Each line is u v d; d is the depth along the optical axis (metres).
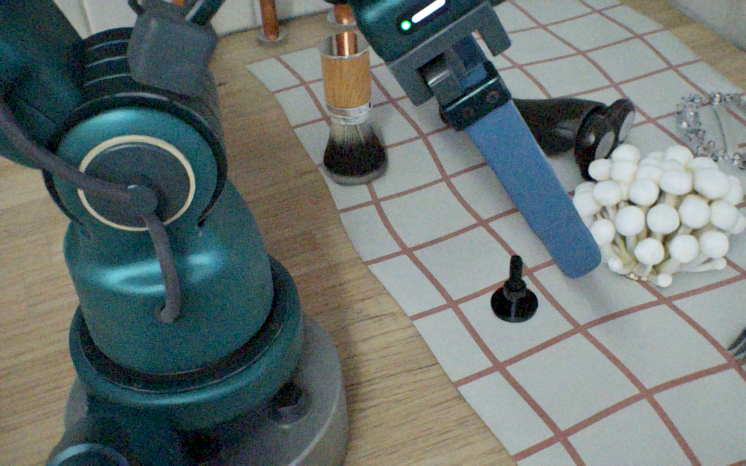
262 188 0.695
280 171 0.711
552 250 0.359
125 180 0.349
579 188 0.586
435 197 0.675
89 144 0.344
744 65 0.792
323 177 0.702
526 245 0.629
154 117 0.345
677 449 0.497
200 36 0.301
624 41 0.832
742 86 0.768
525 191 0.331
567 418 0.516
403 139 0.734
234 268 0.397
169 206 0.364
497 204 0.665
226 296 0.402
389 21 0.285
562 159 0.702
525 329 0.570
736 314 0.571
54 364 0.570
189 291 0.388
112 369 0.425
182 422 0.419
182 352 0.408
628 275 0.597
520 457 0.498
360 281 0.612
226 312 0.407
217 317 0.405
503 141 0.315
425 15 0.285
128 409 0.418
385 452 0.507
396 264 0.620
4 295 0.620
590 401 0.525
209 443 0.443
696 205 0.537
